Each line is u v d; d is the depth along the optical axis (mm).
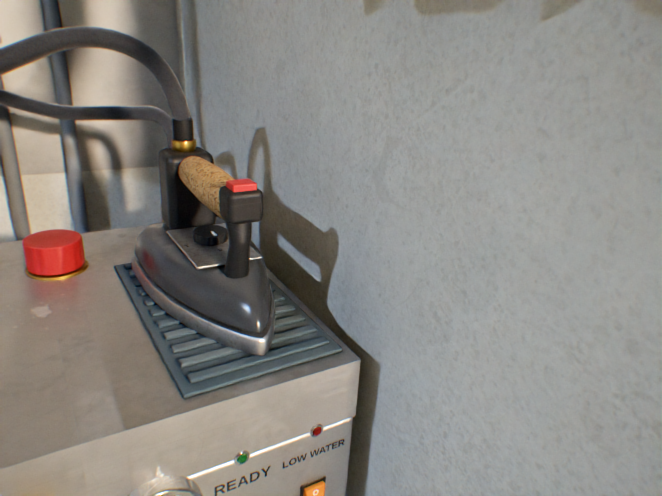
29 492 349
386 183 443
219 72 739
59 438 359
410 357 451
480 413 388
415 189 412
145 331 481
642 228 267
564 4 285
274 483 465
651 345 272
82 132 824
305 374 439
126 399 398
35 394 396
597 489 313
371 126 450
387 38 415
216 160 807
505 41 320
